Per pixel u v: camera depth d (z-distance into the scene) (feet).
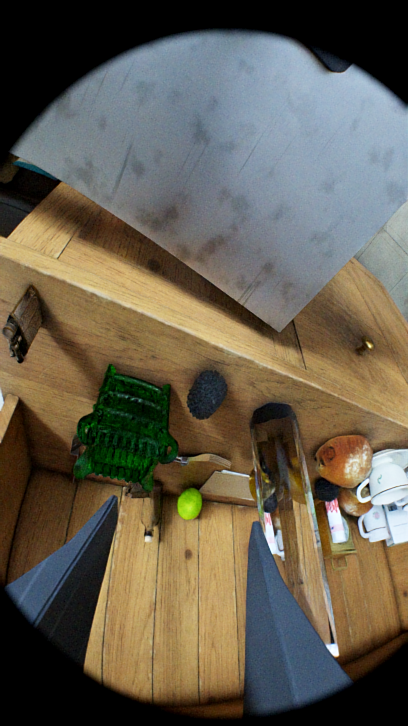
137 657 1.303
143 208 0.742
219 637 1.580
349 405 1.224
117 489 1.763
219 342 0.920
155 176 0.685
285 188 0.724
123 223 1.080
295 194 0.736
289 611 0.236
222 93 0.562
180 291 1.024
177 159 0.660
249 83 0.549
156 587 1.572
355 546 2.611
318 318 1.625
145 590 1.527
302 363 1.228
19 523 1.347
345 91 0.551
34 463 1.525
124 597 1.448
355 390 1.380
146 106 0.569
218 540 1.943
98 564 0.295
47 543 1.380
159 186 0.704
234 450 1.483
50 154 0.609
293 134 0.629
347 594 2.244
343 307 2.032
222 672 1.464
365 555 2.615
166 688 1.271
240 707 1.216
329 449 1.409
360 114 0.587
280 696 0.179
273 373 1.035
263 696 0.211
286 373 1.045
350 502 1.899
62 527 1.468
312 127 0.617
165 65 0.509
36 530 1.381
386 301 3.251
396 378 1.867
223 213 0.768
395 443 1.561
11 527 1.238
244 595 1.814
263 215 0.777
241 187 0.719
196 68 0.521
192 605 1.613
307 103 0.578
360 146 0.643
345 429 1.384
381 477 1.558
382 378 1.700
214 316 1.056
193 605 1.616
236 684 1.453
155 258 1.075
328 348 1.471
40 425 1.222
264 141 0.640
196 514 1.730
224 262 0.878
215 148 0.648
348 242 0.842
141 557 1.618
